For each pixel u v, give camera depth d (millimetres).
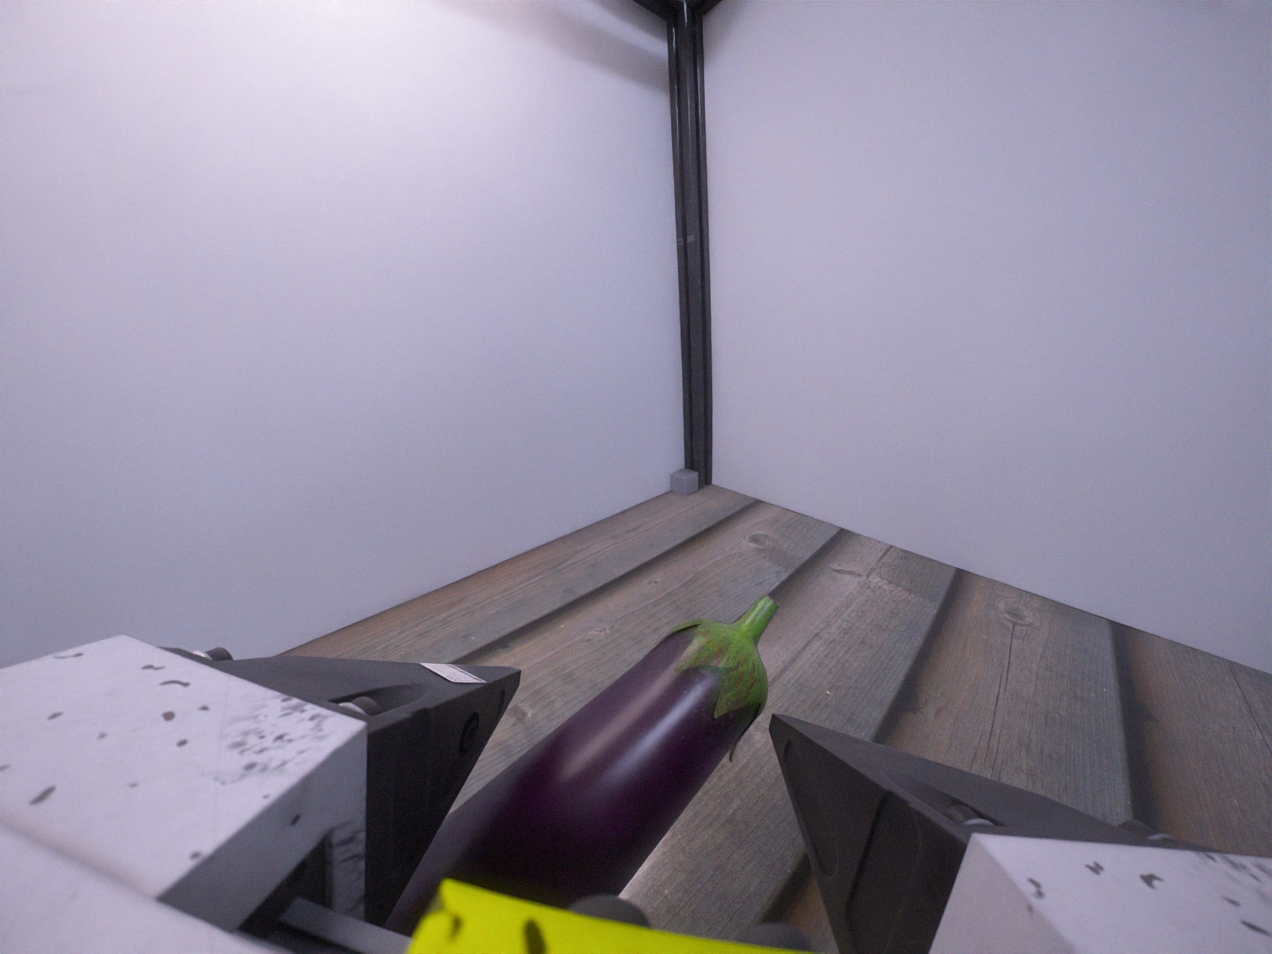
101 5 195
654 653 95
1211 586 266
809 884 187
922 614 375
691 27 450
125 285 242
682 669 85
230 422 308
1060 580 355
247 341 302
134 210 234
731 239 553
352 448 384
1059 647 309
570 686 339
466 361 441
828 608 404
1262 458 230
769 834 214
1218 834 170
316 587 391
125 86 213
